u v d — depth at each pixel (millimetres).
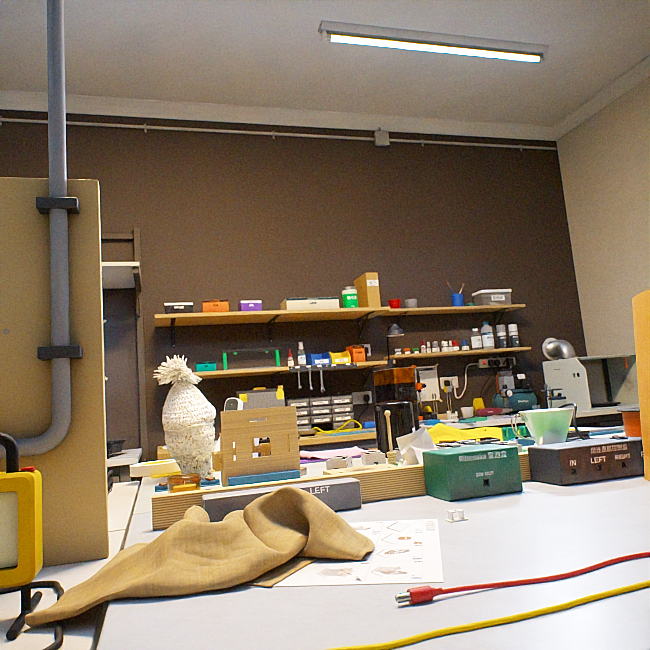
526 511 643
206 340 3212
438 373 3559
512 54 3012
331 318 3366
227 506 694
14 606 514
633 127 3432
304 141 3563
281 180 3482
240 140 3452
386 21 2758
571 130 3936
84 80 3039
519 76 3341
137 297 3104
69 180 720
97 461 678
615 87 3501
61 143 704
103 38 2717
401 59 3079
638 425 1290
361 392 3399
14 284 684
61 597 504
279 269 3390
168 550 471
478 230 3799
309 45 2895
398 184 3693
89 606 440
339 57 3016
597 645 303
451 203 3776
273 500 543
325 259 3478
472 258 3753
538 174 4000
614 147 3578
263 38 2811
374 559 497
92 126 3229
